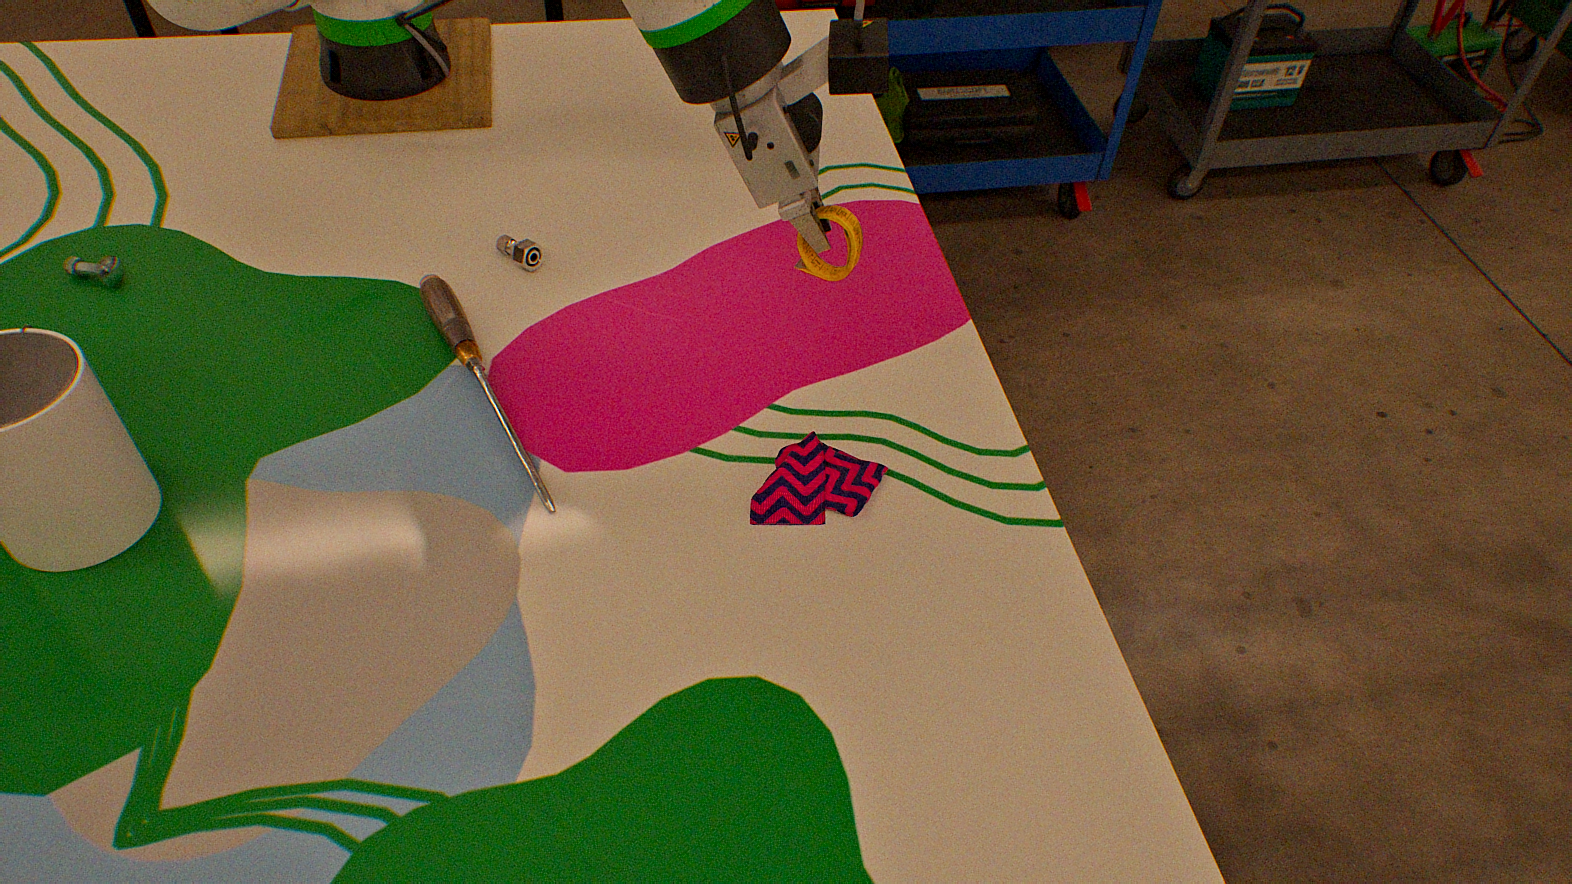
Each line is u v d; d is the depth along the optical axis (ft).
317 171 4.189
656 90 4.682
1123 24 7.764
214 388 3.394
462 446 3.269
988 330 8.093
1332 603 6.537
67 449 2.697
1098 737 2.697
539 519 3.093
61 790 2.519
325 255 3.851
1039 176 8.590
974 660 2.832
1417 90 9.799
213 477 3.155
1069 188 8.865
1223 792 5.701
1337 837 5.563
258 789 2.534
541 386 3.451
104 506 2.855
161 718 2.646
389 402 3.381
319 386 3.416
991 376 3.556
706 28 2.667
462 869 2.426
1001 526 3.135
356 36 4.282
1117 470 7.195
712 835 2.496
